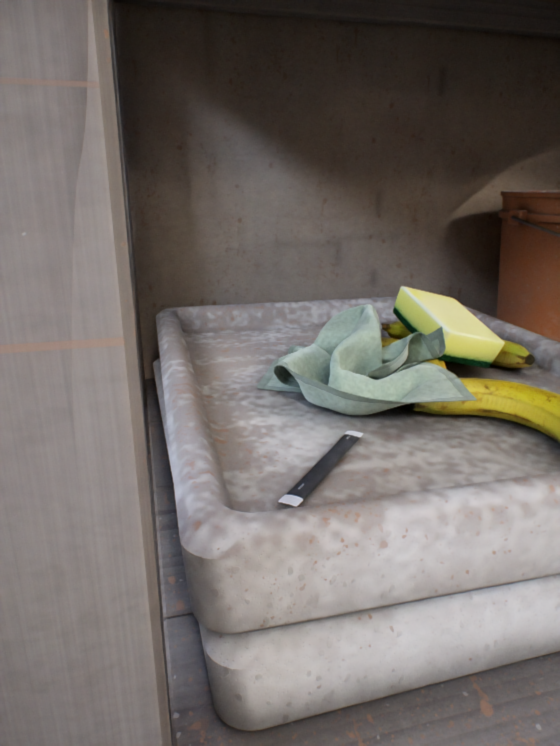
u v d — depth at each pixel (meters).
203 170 0.757
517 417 0.408
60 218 0.124
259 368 0.550
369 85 0.777
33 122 0.117
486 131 0.844
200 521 0.255
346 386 0.439
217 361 0.571
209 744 0.276
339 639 0.271
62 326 0.132
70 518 0.149
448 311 0.521
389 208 0.843
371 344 0.473
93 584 0.157
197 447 0.326
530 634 0.310
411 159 0.828
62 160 0.121
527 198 0.680
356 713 0.292
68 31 0.113
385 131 0.804
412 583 0.277
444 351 0.471
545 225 0.665
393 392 0.445
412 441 0.396
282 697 0.273
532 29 0.731
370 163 0.814
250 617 0.260
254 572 0.249
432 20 0.695
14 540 0.146
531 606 0.300
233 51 0.720
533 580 0.305
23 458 0.140
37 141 0.118
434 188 0.852
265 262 0.821
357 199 0.826
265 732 0.282
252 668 0.258
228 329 0.691
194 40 0.704
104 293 0.132
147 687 0.174
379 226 0.849
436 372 0.449
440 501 0.272
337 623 0.275
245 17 0.711
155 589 0.166
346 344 0.463
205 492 0.278
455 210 0.873
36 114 0.117
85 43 0.115
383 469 0.357
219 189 0.771
